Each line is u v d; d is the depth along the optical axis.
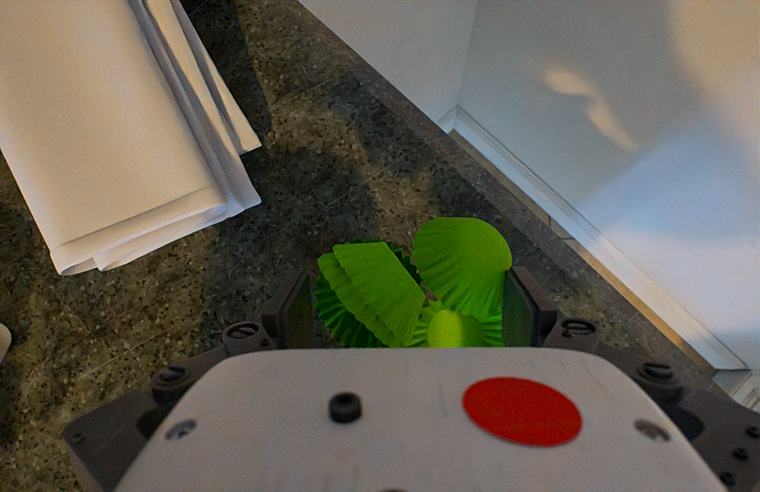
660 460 0.065
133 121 0.248
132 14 0.258
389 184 0.311
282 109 0.331
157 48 0.270
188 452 0.071
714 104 0.613
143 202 0.246
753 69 0.537
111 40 0.248
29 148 0.231
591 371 0.090
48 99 0.240
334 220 0.307
